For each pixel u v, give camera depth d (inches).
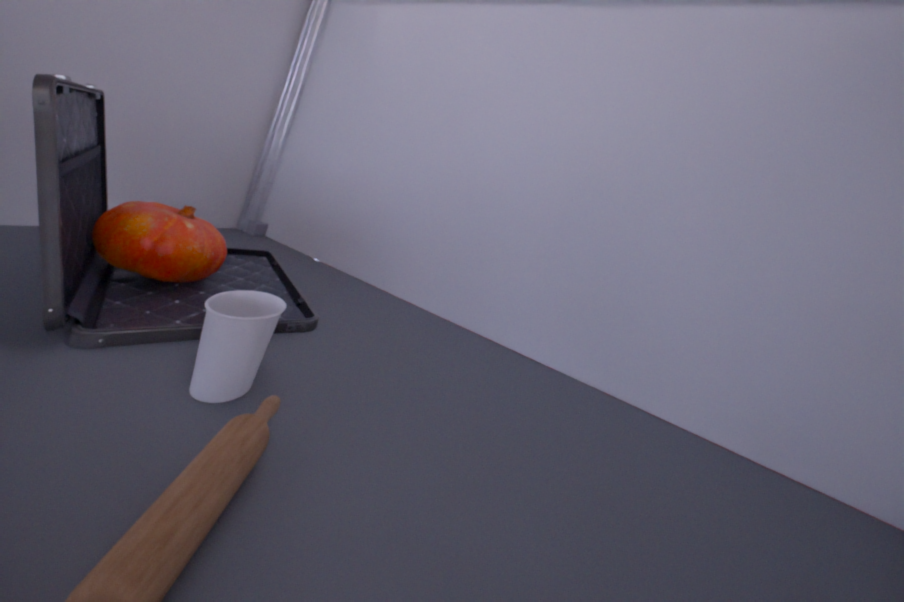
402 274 32.45
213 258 23.17
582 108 28.81
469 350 25.34
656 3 28.08
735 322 22.36
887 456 18.80
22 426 11.40
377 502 12.05
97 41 27.72
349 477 12.71
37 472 10.20
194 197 35.91
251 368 15.23
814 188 22.08
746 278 22.56
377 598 9.38
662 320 23.90
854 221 21.07
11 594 7.70
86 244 21.49
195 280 23.48
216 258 23.45
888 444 18.86
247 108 38.81
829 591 13.32
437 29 36.30
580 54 29.76
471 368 22.85
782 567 13.84
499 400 20.08
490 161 31.14
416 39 37.15
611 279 25.59
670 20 27.41
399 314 28.41
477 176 31.36
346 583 9.52
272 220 40.47
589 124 28.34
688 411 22.43
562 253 27.27
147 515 8.54
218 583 8.81
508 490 14.01
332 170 38.30
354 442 14.34
